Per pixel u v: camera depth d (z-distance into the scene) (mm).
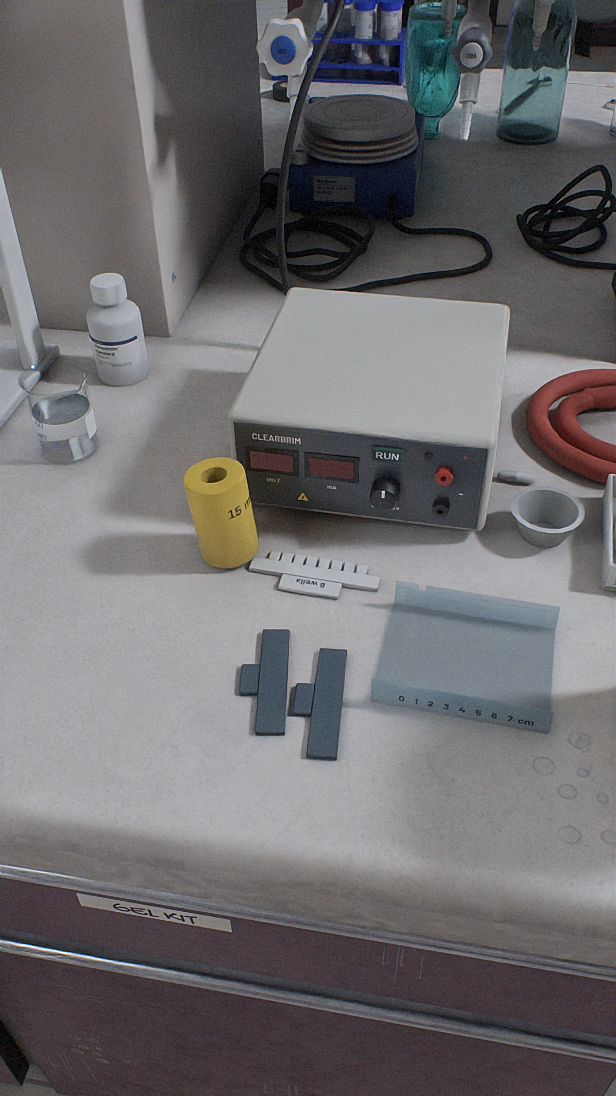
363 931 574
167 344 884
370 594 625
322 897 514
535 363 843
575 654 581
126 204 806
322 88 1494
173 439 766
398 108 1079
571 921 474
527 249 1025
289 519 685
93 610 619
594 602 614
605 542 638
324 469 642
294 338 705
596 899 463
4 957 732
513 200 1130
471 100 757
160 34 779
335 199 1074
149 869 529
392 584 631
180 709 555
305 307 743
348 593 626
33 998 787
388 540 665
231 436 644
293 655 585
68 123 766
